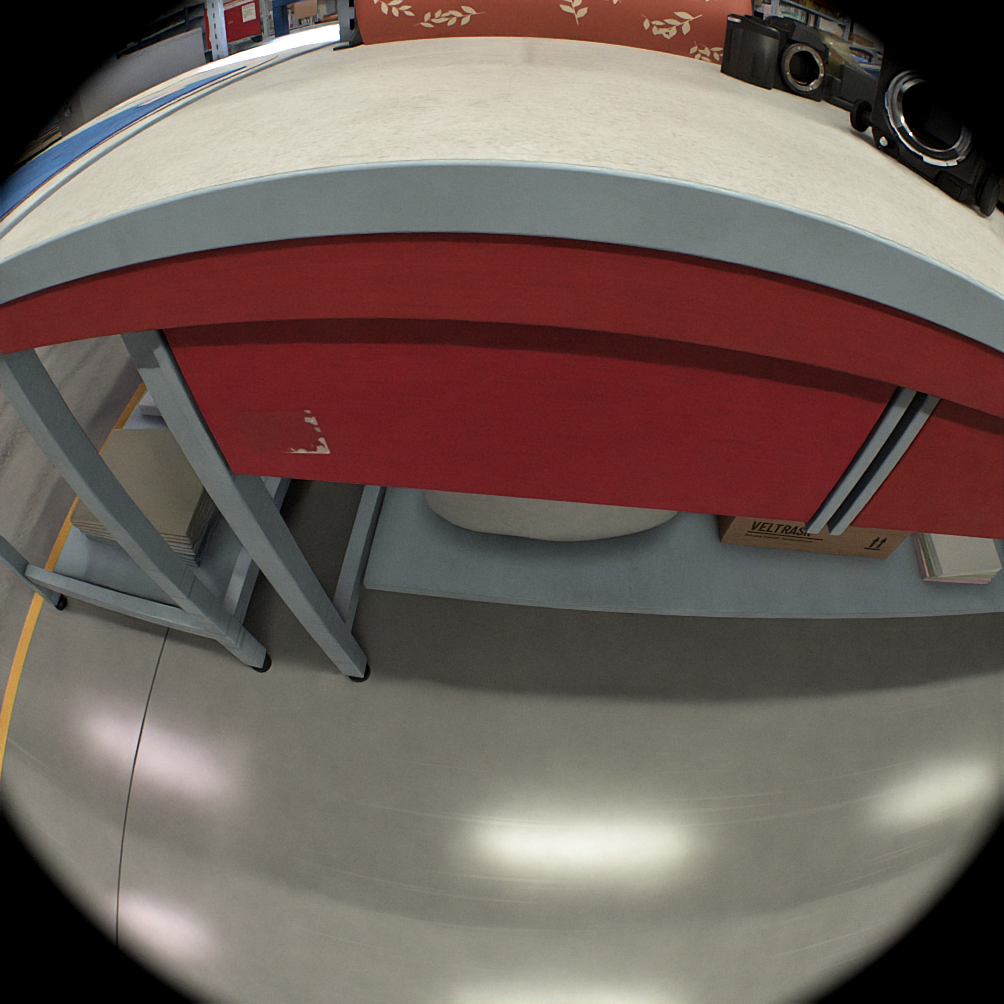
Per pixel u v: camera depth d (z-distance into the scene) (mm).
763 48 335
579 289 198
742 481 322
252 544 539
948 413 243
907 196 198
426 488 362
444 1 430
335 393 296
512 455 326
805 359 207
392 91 240
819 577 884
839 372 240
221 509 487
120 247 174
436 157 154
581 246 182
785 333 198
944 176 238
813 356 204
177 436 398
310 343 266
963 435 253
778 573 892
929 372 194
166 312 215
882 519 337
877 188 191
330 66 366
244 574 860
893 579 875
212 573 880
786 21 327
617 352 255
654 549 923
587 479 338
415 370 278
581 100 219
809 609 848
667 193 153
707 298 192
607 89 247
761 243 161
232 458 355
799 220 150
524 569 900
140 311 213
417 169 155
